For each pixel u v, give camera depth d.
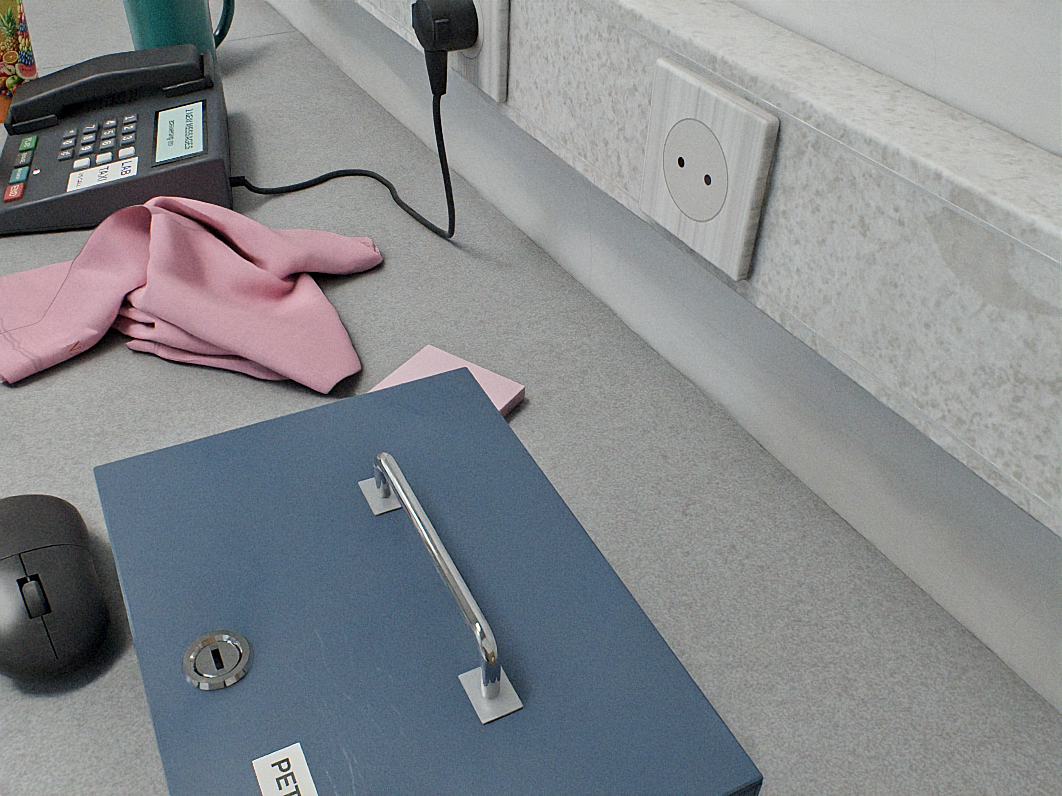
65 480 0.551
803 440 0.574
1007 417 0.377
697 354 0.641
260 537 0.406
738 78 0.448
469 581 0.392
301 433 0.456
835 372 0.534
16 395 0.606
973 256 0.368
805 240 0.443
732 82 0.453
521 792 0.325
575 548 0.408
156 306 0.615
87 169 0.763
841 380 0.531
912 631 0.495
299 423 0.461
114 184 0.742
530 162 0.755
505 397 0.606
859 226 0.412
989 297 0.368
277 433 0.455
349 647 0.366
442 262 0.745
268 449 0.447
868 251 0.412
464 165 0.858
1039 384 0.361
